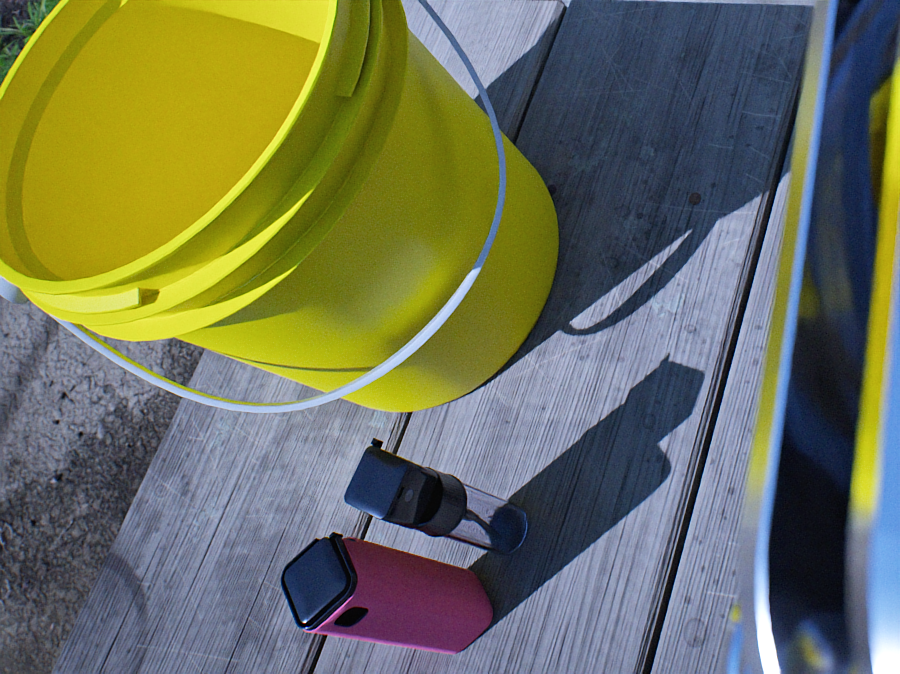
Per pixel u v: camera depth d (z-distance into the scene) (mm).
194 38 472
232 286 358
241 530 504
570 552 431
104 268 419
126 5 446
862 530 53
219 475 527
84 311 353
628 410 452
